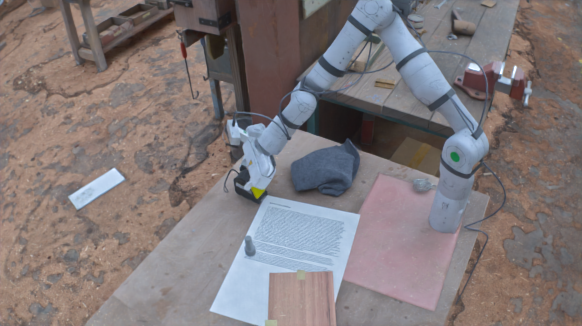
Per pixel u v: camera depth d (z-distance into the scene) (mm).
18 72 3764
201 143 2801
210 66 2707
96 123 3021
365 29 1069
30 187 2551
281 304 1070
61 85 3461
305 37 1767
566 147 2653
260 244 1224
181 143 2809
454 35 1963
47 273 2064
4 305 1881
